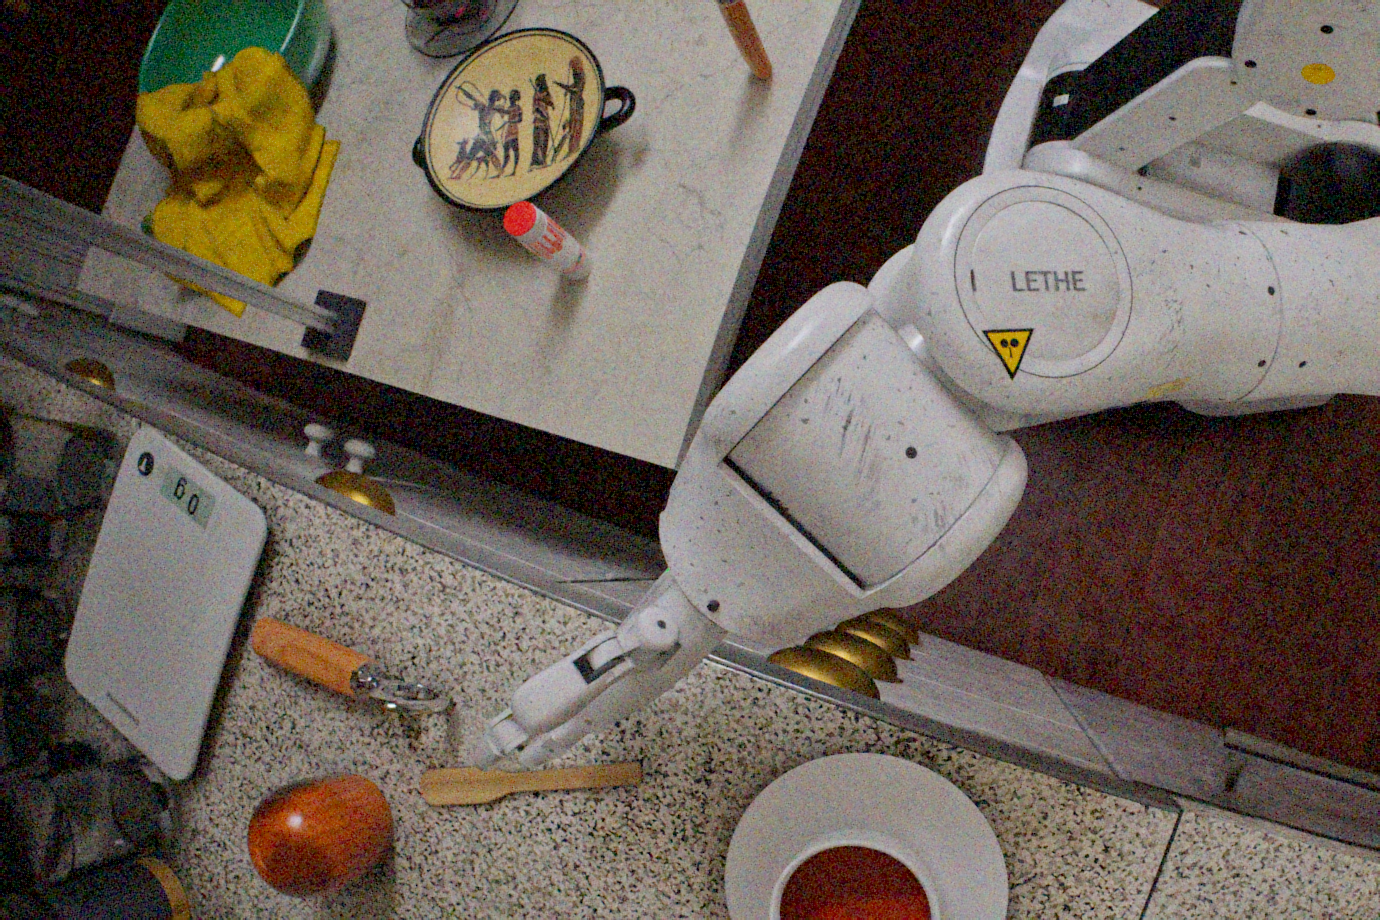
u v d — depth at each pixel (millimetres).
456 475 1213
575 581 669
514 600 466
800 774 445
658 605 314
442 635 465
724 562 284
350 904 459
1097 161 931
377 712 464
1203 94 752
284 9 668
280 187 646
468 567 467
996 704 793
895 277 308
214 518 450
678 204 674
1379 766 1369
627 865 461
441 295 672
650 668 317
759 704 464
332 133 678
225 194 655
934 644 1155
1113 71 854
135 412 473
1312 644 1377
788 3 681
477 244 673
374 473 826
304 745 463
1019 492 273
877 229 1402
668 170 675
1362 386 359
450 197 606
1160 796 483
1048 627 1378
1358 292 320
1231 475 1387
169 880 449
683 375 669
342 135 678
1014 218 253
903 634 1064
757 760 463
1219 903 460
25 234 963
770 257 1400
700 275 672
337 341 658
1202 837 461
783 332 242
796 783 446
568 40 612
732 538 279
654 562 982
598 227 673
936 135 1409
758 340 1395
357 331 671
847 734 464
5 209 321
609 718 339
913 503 258
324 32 634
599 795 462
